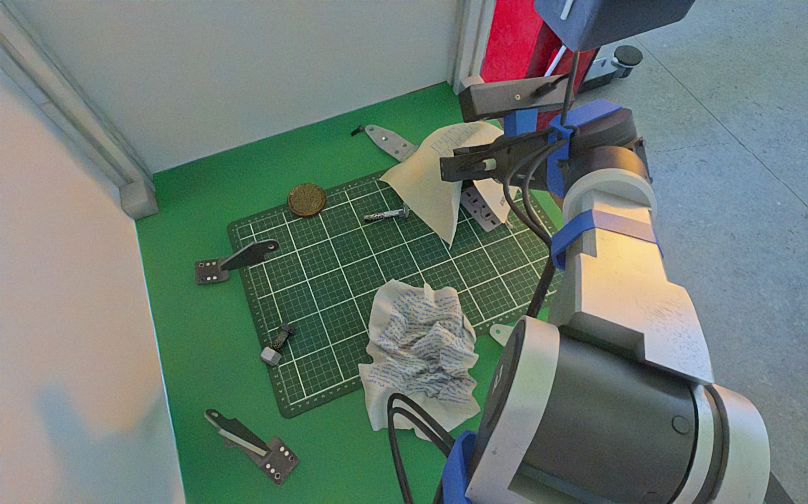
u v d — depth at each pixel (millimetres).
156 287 606
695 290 1564
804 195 1746
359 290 601
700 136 1883
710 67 2073
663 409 162
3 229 363
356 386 543
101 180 594
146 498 419
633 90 2006
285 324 556
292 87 663
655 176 1789
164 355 563
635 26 906
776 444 1337
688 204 1728
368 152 712
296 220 651
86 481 348
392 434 361
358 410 533
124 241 593
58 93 494
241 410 533
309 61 637
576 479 170
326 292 599
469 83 731
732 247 1642
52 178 470
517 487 176
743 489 150
